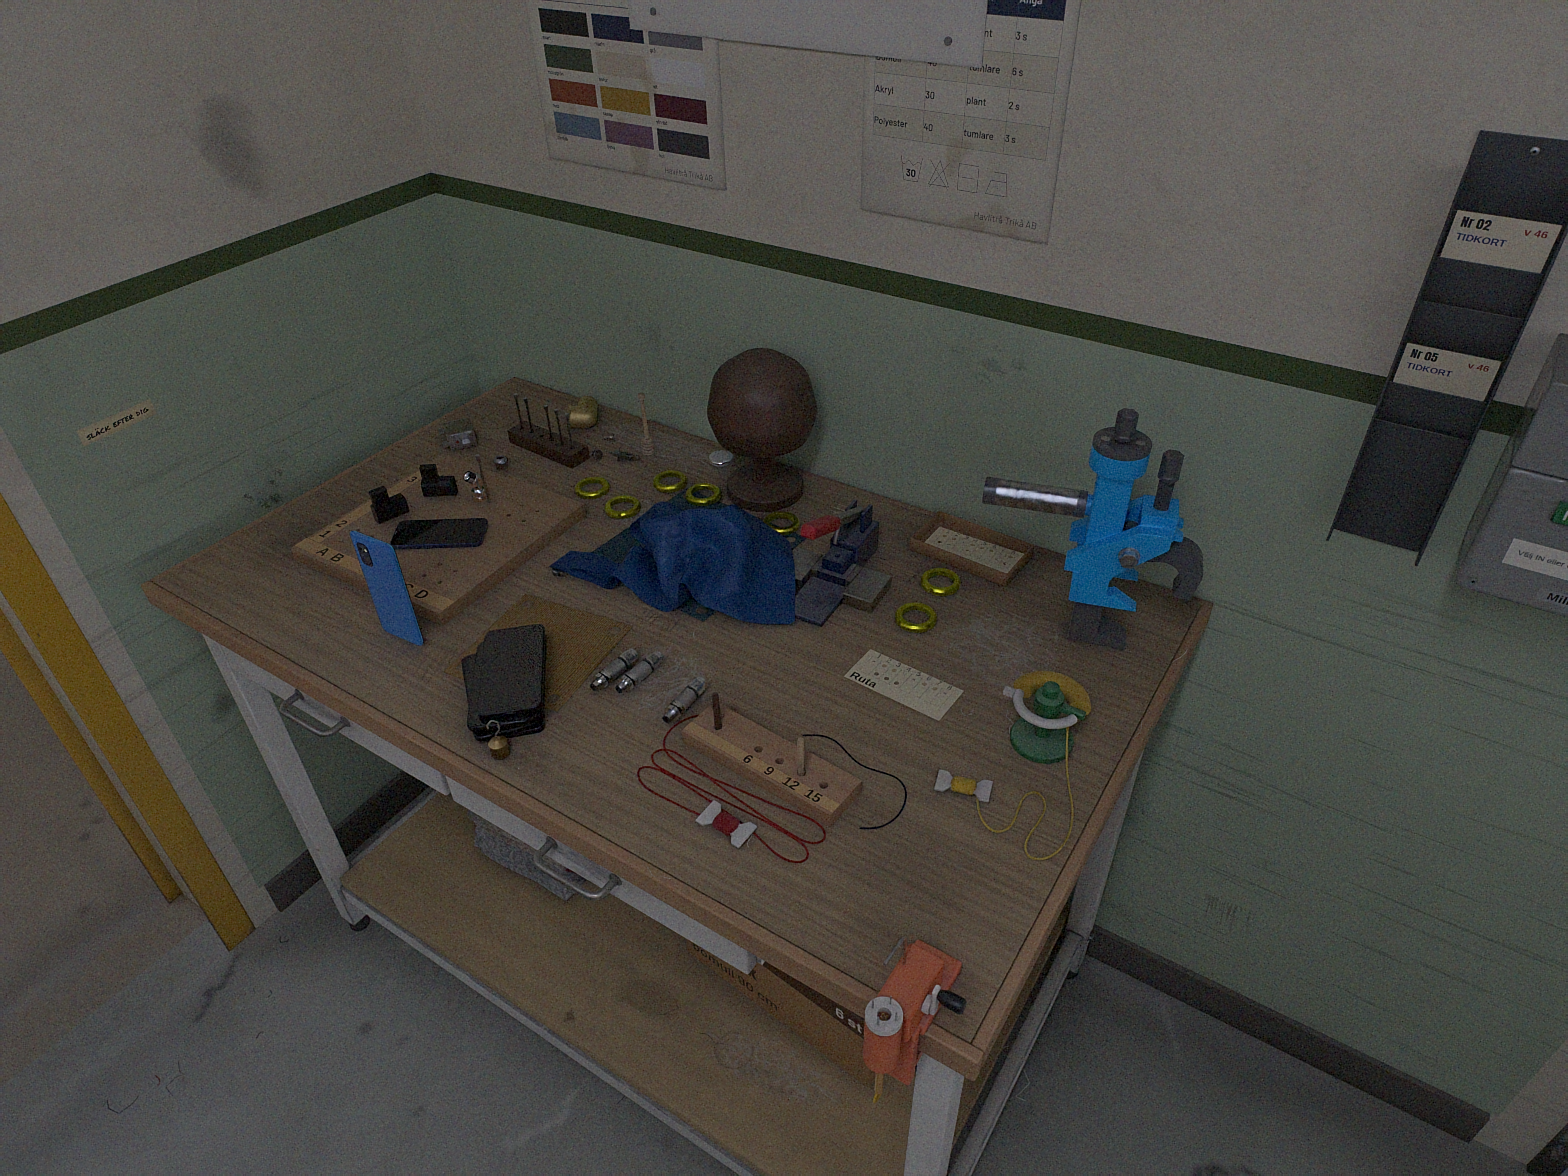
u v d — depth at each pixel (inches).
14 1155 66.49
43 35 49.60
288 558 59.53
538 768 46.50
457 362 77.87
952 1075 39.75
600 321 69.12
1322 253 43.11
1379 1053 65.79
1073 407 53.26
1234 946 67.82
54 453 56.16
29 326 53.15
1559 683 47.17
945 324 54.78
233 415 64.17
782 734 47.80
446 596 55.03
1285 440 48.14
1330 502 48.53
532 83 61.44
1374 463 45.55
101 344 56.36
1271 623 53.64
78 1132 67.57
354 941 78.32
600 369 71.69
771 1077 62.71
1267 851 61.97
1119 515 47.14
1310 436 47.41
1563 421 37.27
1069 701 45.46
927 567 57.49
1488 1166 64.00
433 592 55.30
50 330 54.03
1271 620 53.55
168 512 62.69
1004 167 48.42
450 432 68.23
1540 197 37.98
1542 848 52.01
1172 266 46.75
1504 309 39.70
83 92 51.77
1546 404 37.28
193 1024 73.33
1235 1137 65.74
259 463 66.75
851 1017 58.63
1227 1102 67.47
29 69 49.58
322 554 58.26
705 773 45.82
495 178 67.38
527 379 76.73
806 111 52.61
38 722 97.49
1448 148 38.84
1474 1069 62.18
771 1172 58.45
